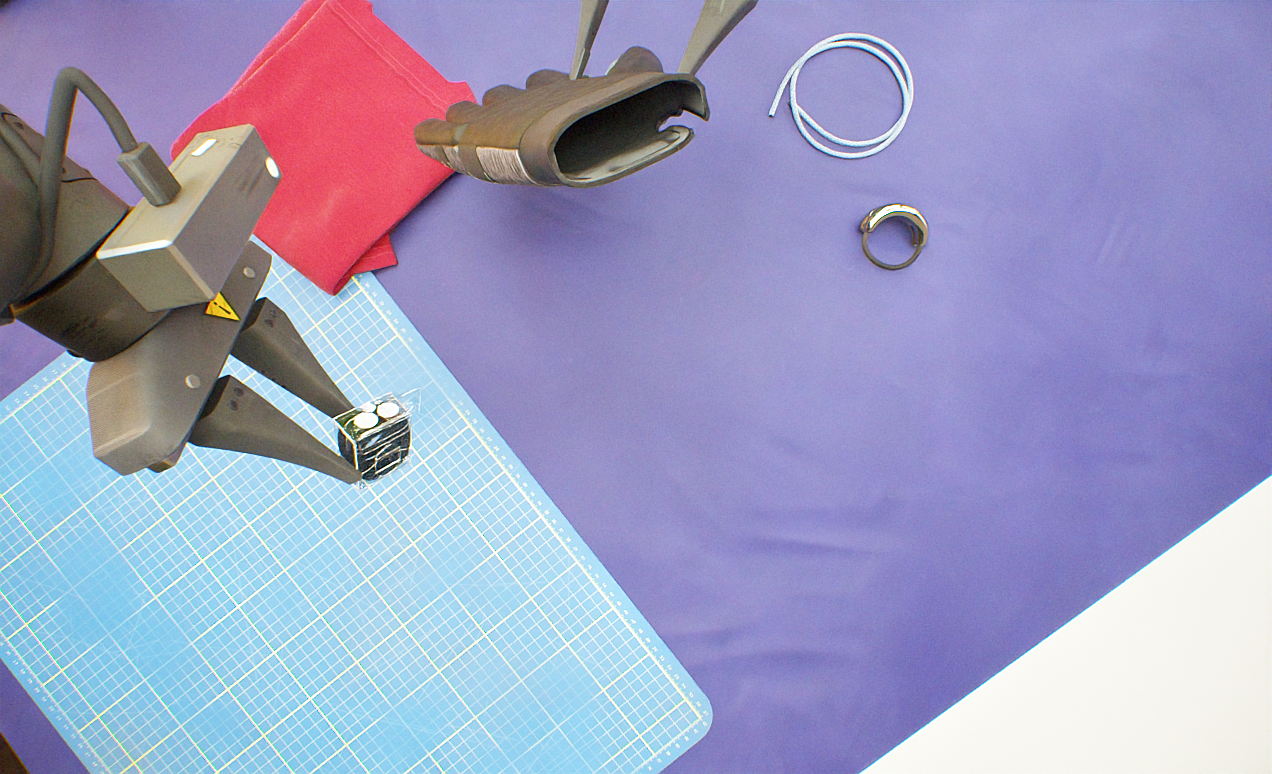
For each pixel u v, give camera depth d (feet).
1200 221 1.725
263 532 1.681
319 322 1.692
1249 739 1.173
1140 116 1.729
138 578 1.676
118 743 1.668
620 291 1.709
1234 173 1.728
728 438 1.704
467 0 1.720
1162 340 1.718
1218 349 1.719
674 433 1.703
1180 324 1.719
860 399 1.709
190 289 0.660
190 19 1.713
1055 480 1.709
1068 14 1.732
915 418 1.709
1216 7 1.736
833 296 1.713
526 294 1.706
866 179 1.719
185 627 1.675
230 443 0.882
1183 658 1.398
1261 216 1.726
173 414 0.750
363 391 1.690
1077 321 1.717
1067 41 1.731
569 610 1.684
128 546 1.678
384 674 1.677
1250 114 1.731
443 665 1.679
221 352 0.848
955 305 1.715
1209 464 1.713
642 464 1.701
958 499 1.706
